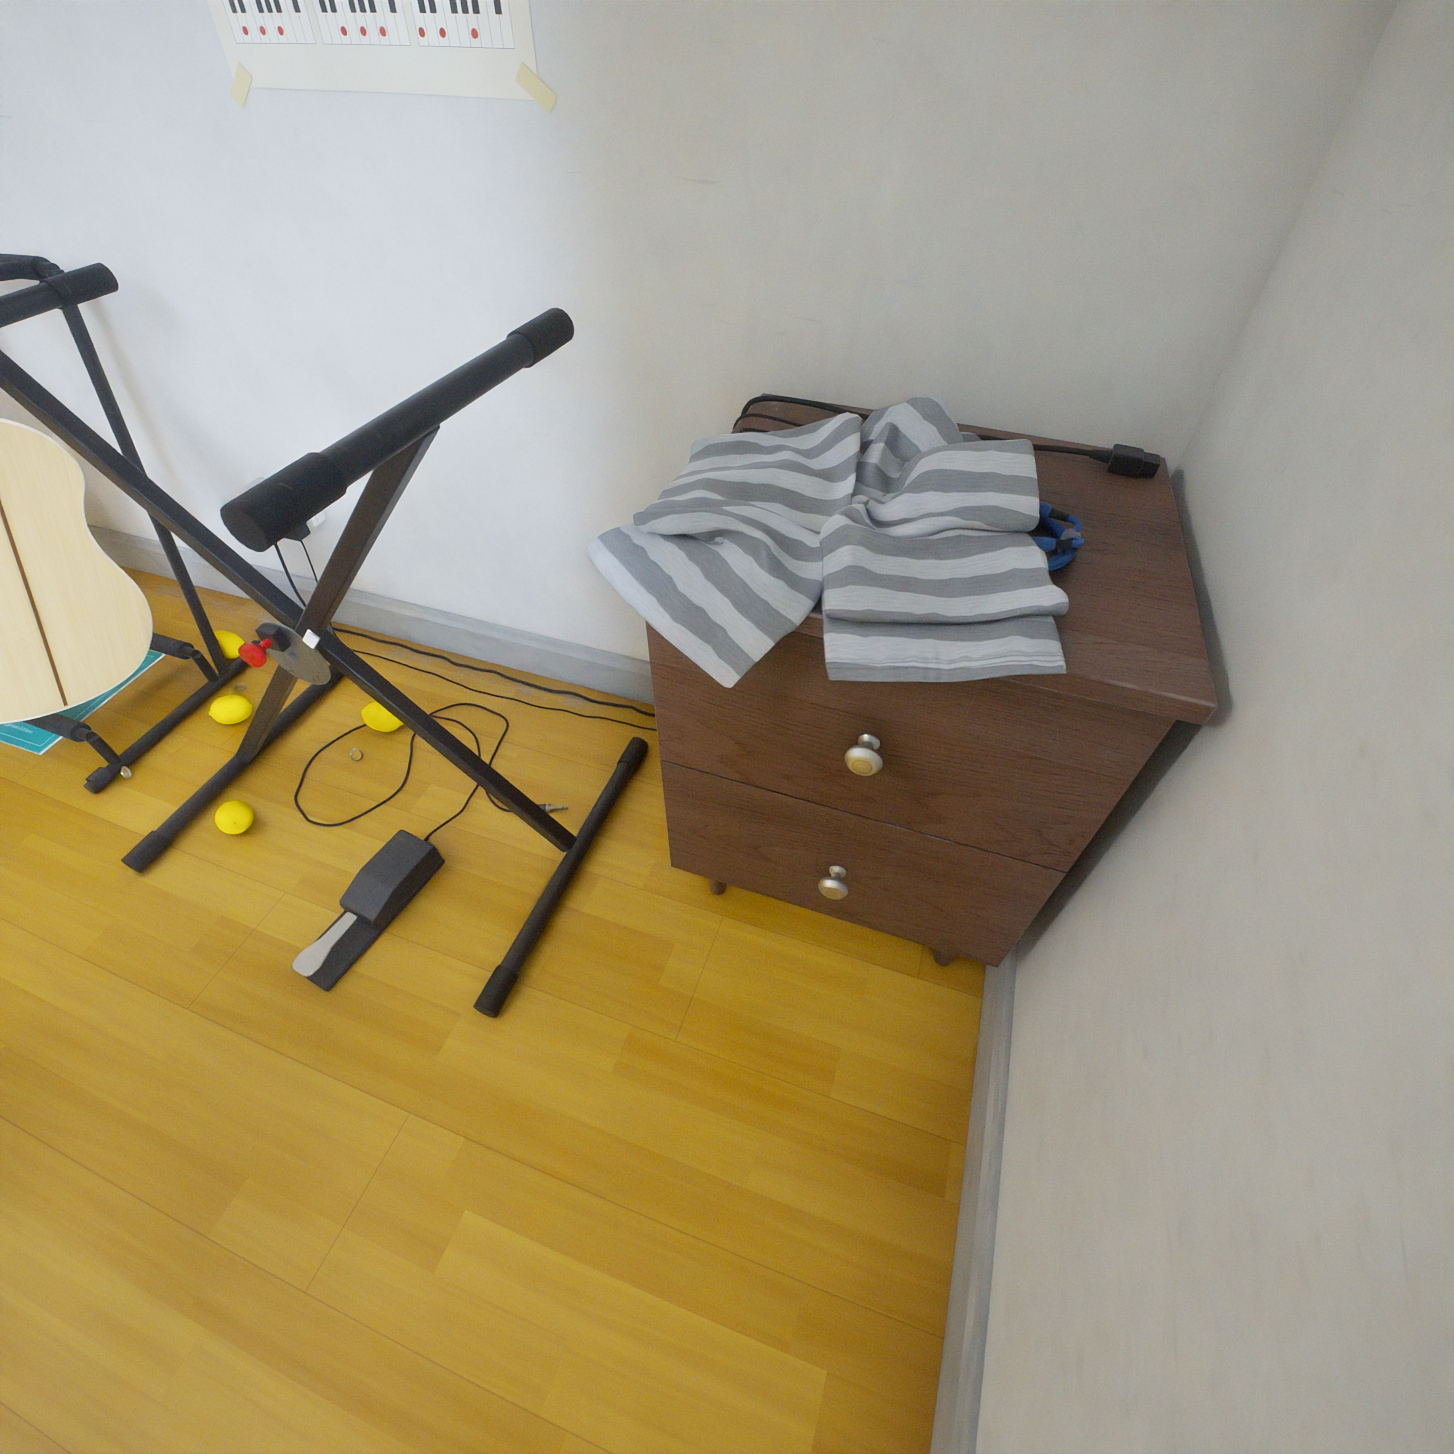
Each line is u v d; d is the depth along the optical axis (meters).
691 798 0.786
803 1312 0.712
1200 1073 0.409
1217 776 0.486
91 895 1.027
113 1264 0.721
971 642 0.501
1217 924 0.436
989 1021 0.874
